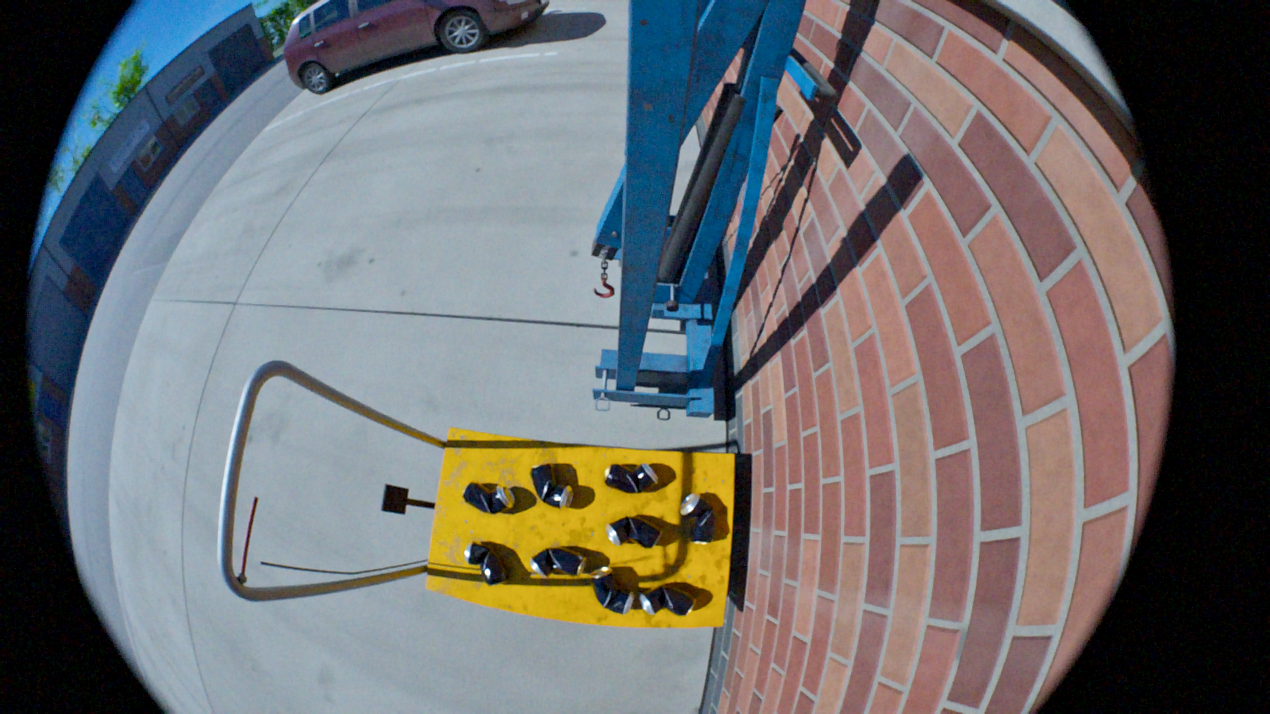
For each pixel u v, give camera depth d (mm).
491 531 819
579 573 752
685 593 704
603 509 846
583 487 872
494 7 2518
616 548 799
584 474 887
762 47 436
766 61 459
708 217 850
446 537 806
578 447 920
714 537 762
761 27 401
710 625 689
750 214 687
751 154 597
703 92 547
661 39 229
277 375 384
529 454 913
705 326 1204
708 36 441
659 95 282
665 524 823
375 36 2605
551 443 926
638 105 296
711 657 847
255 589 254
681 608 669
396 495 806
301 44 2383
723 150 661
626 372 944
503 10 2574
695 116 599
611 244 991
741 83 529
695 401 1089
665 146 336
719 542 792
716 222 861
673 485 867
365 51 2773
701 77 519
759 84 505
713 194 779
